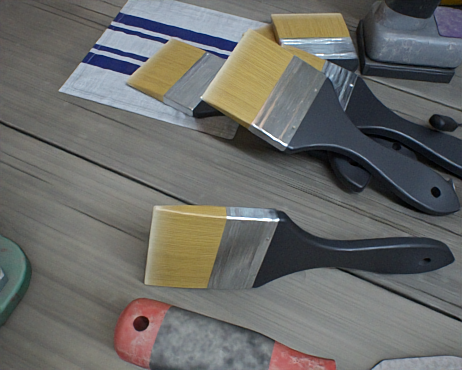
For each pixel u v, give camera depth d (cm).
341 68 41.2
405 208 37.2
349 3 53.2
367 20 46.5
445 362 29.9
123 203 36.0
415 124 39.5
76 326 30.4
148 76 42.8
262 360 22.1
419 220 36.6
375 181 38.6
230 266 30.0
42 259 33.0
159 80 42.4
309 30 46.1
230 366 21.9
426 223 36.5
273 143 34.8
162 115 41.5
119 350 22.9
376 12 44.5
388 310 32.2
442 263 33.0
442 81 45.9
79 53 45.8
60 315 30.8
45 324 30.4
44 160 38.0
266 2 52.4
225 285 31.5
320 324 31.4
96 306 31.2
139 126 40.7
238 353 22.2
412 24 42.9
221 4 51.7
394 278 33.6
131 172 37.8
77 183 36.9
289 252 29.8
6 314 29.9
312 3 52.8
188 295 32.0
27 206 35.4
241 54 35.9
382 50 43.8
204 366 22.0
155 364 22.6
